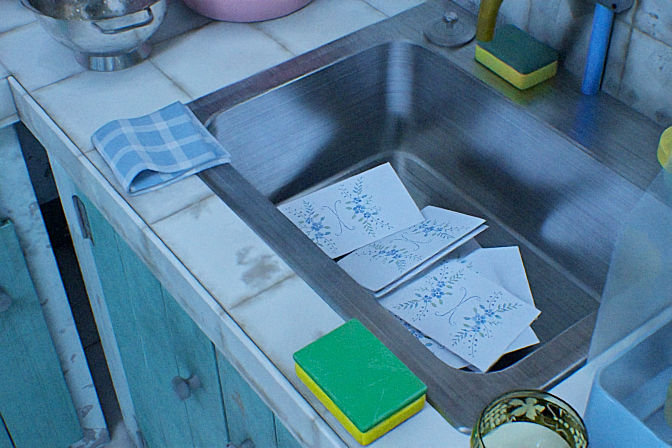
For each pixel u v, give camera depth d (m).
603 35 1.092
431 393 0.833
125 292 1.219
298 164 1.263
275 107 1.190
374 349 0.836
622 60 1.111
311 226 1.227
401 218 1.213
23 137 1.927
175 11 1.312
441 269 1.140
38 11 1.131
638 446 0.722
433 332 1.072
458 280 1.129
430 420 0.817
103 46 1.151
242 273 0.948
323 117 1.249
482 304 1.103
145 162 1.035
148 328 1.201
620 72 1.122
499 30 1.202
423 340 1.071
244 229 0.994
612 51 1.118
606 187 1.069
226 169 1.061
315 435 0.832
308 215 1.240
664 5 1.030
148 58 1.229
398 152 1.348
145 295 1.142
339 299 0.915
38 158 1.976
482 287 1.122
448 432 0.808
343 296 0.919
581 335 0.879
